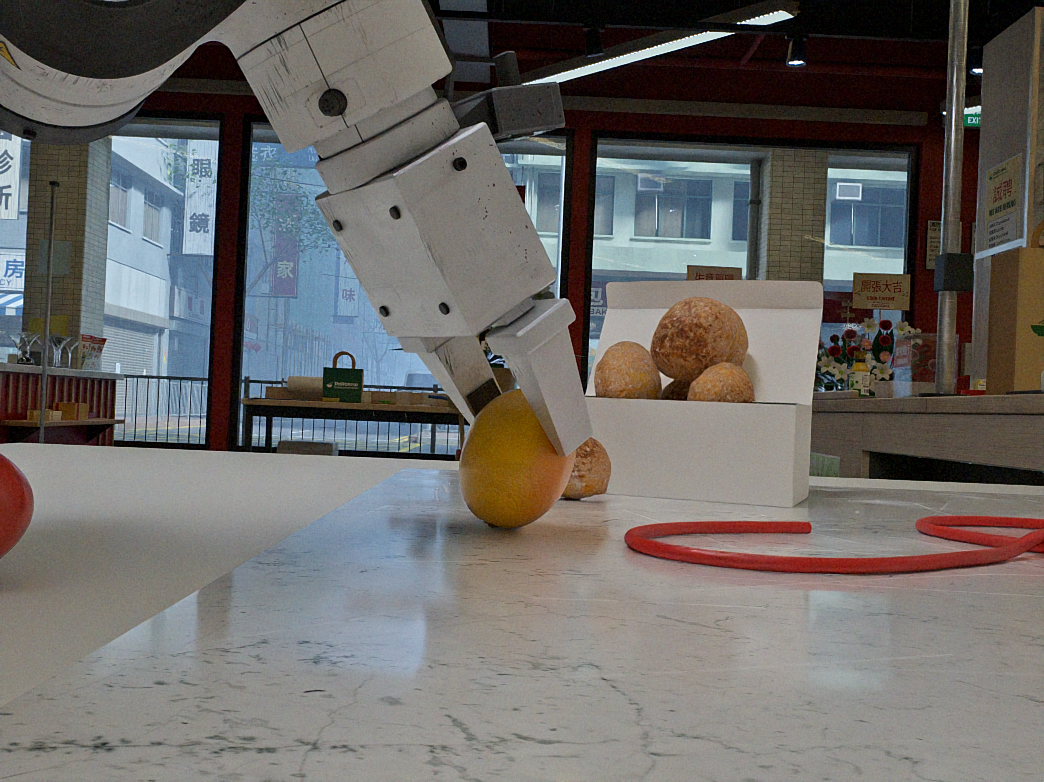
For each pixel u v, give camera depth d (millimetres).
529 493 506
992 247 2999
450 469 1034
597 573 396
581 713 211
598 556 443
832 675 252
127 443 6302
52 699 205
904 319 6352
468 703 215
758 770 182
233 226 6259
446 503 654
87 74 377
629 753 188
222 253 6257
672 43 5077
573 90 6283
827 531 584
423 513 587
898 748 197
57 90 400
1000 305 2012
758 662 262
